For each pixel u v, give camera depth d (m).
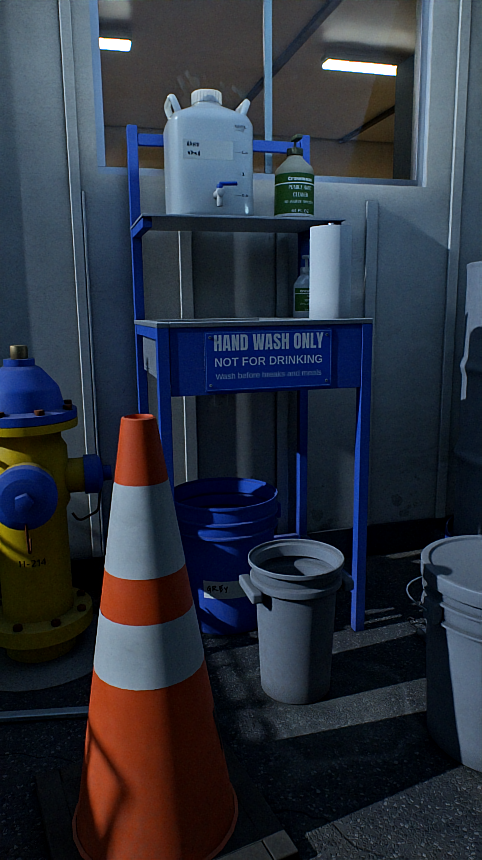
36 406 1.440
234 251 1.905
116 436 1.913
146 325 1.565
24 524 1.380
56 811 1.073
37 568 1.513
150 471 0.925
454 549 1.300
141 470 0.920
